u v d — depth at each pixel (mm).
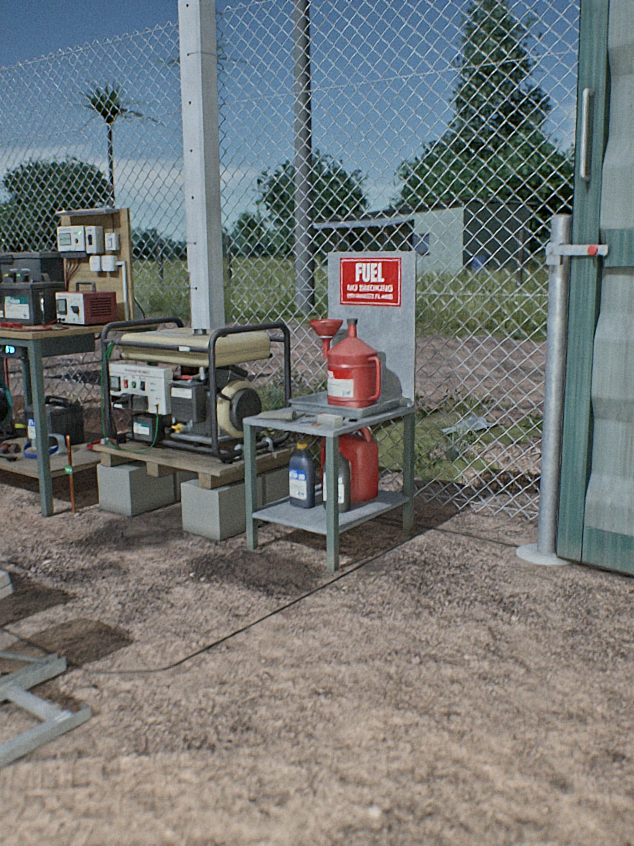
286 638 2165
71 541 2915
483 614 2293
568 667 1990
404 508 2969
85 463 3330
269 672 1988
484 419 4687
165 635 2188
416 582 2523
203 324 3614
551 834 1413
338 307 3020
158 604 2384
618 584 2483
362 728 1747
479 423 4615
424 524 3061
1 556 2774
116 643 2144
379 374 2724
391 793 1532
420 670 1989
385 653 2077
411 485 2947
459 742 1691
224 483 2935
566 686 1903
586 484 2561
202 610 2341
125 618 2292
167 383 3020
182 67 3438
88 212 3360
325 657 2058
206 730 1745
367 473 2872
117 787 1555
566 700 1843
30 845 1397
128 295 3406
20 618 2295
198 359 2918
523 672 1971
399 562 2688
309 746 1683
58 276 3639
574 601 2368
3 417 3790
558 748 1663
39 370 3089
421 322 10925
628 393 2423
